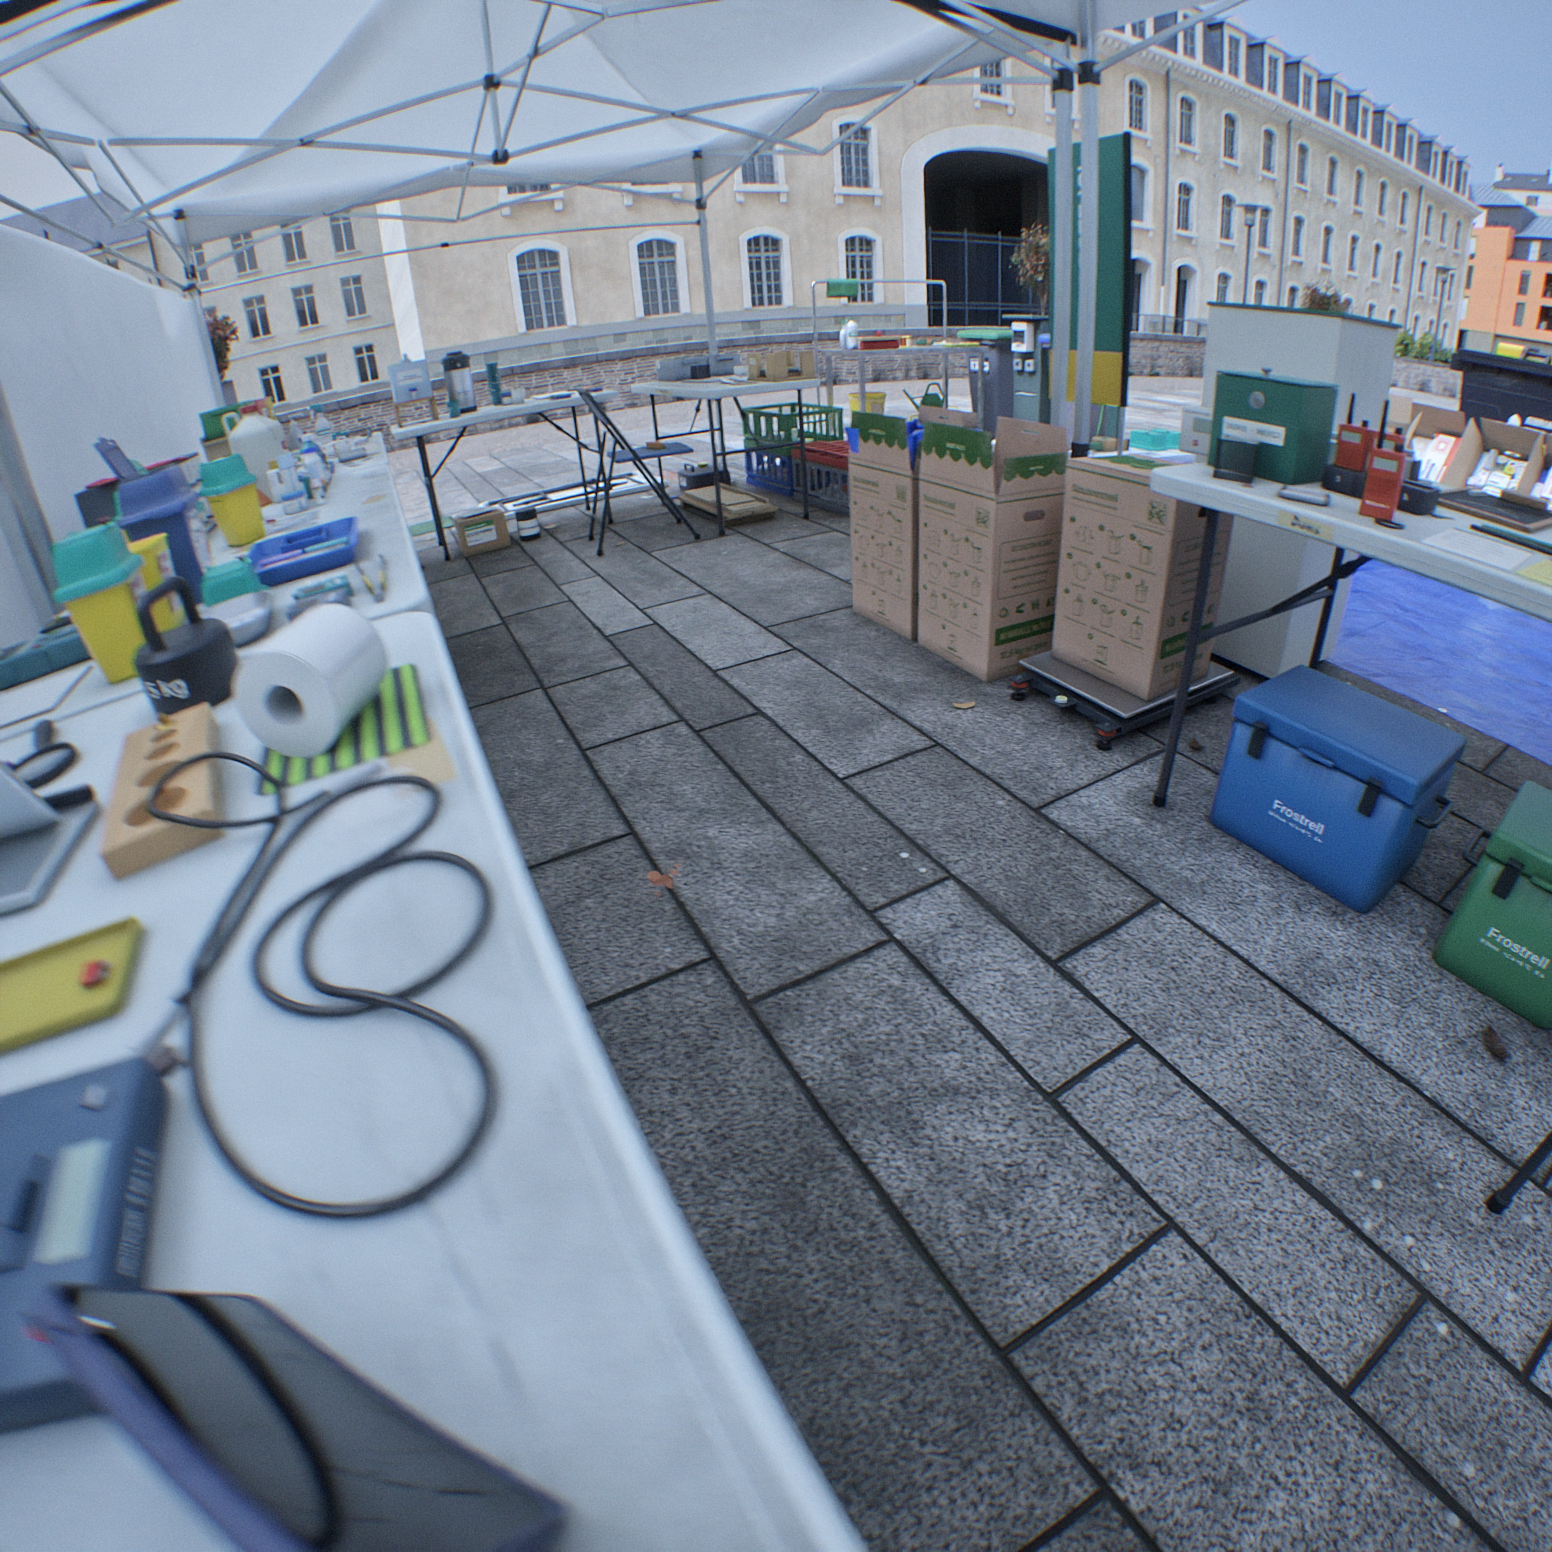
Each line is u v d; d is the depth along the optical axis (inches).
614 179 152.50
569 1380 8.34
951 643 93.06
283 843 18.64
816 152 117.46
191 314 122.55
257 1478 4.97
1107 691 77.56
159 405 96.09
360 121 84.37
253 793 21.47
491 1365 8.46
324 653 22.11
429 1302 9.17
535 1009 13.99
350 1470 5.84
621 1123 11.89
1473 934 43.75
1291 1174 36.32
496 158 95.48
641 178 154.93
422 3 88.11
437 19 92.22
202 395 126.82
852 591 109.55
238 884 17.22
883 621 105.05
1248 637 85.52
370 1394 7.67
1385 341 67.07
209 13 54.82
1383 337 66.58
